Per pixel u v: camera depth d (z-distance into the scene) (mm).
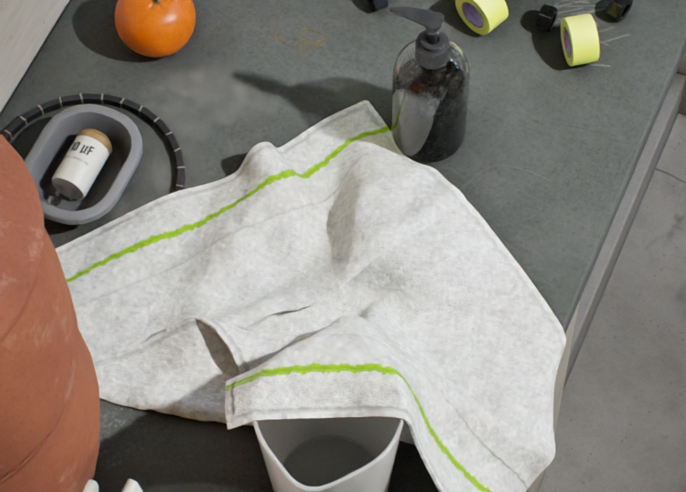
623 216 2743
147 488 1740
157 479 1744
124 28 1922
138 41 1921
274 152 1869
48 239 1416
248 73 1953
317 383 1622
